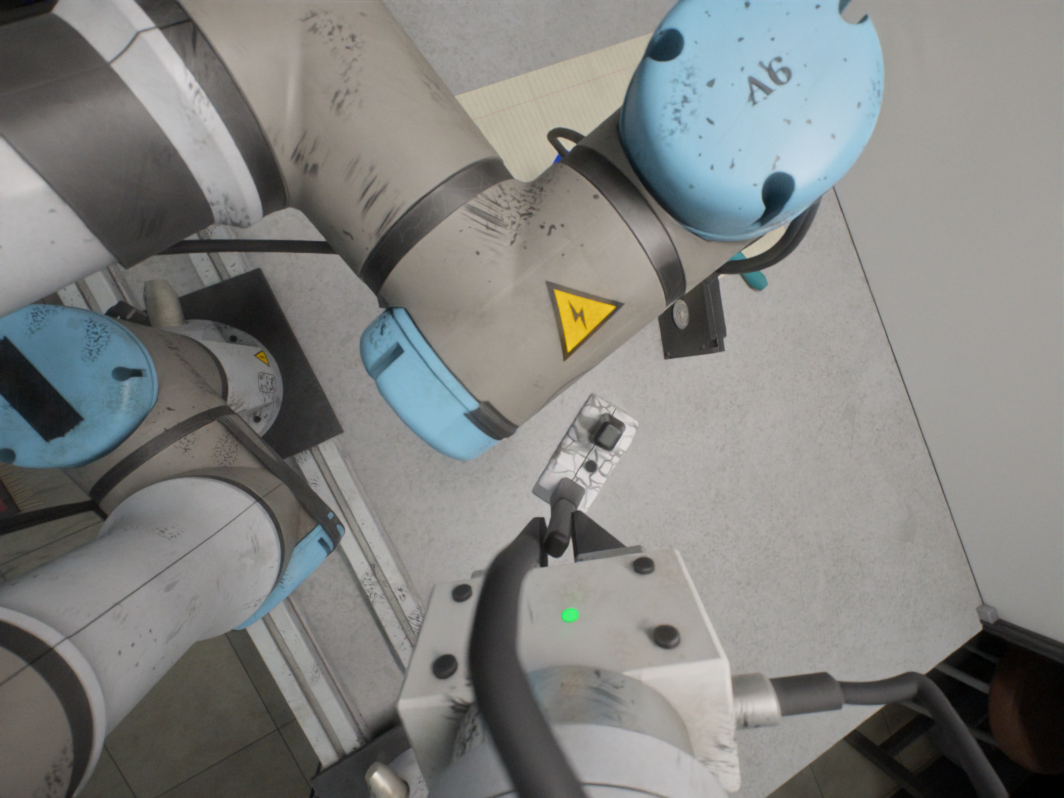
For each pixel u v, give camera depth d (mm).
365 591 482
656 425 601
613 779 74
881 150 586
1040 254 494
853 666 677
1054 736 1016
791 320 647
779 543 646
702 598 618
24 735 113
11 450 246
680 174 116
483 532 550
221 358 376
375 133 125
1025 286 516
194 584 198
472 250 131
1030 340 534
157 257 471
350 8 125
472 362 136
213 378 348
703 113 113
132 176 109
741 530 631
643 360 595
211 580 211
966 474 669
